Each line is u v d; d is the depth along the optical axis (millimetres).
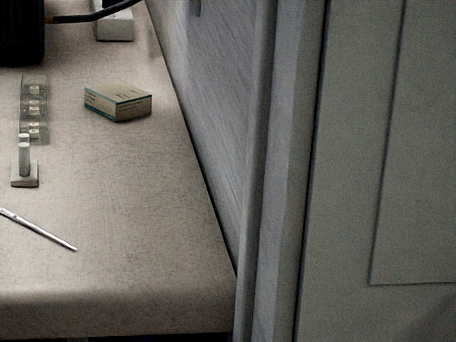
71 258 1055
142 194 1199
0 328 996
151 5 1881
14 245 1073
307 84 732
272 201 810
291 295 802
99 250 1073
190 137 1395
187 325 1027
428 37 719
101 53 1656
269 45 797
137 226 1126
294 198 768
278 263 792
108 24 1701
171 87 1531
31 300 994
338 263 787
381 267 791
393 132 745
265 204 836
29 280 1011
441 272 801
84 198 1181
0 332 998
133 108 1405
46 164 1259
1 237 1087
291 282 798
